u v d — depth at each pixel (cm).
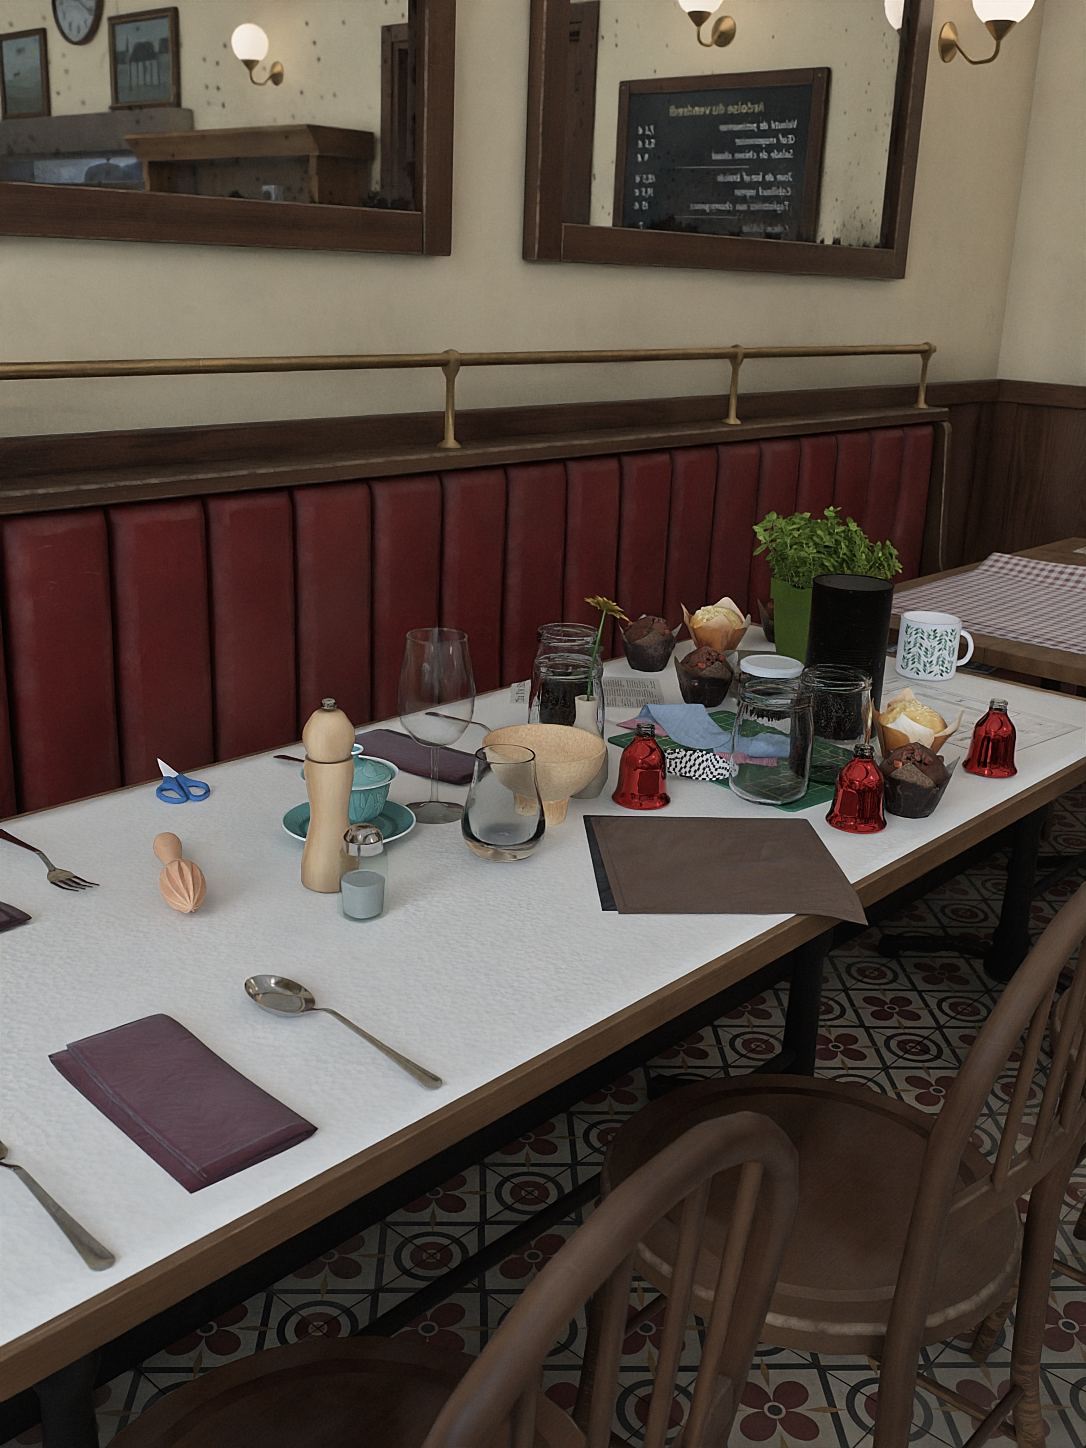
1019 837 261.9
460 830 145.7
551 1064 104.5
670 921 127.2
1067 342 377.6
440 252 227.1
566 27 235.9
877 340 340.9
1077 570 276.8
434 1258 194.7
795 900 132.0
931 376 364.9
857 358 336.0
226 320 205.1
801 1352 180.2
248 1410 108.3
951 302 363.6
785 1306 121.8
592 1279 64.9
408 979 114.9
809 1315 120.8
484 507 236.0
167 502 192.2
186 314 200.0
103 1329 78.3
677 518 277.5
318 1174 89.9
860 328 333.9
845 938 292.1
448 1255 195.4
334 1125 95.0
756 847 143.9
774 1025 259.4
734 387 287.5
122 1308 79.0
